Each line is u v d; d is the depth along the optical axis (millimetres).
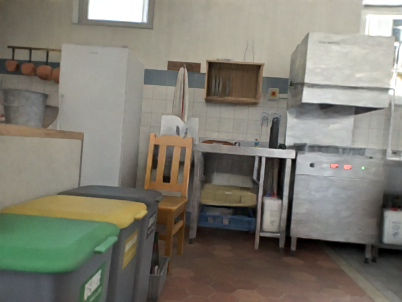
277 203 2933
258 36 3517
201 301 1880
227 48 3539
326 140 3404
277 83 3510
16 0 3666
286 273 2421
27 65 3577
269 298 1989
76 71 2955
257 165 3442
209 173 3572
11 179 1212
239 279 2237
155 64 3589
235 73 3519
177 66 3555
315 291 2149
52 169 1503
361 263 2797
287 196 2880
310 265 2638
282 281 2266
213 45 3548
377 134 3460
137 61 3273
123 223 1039
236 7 3525
